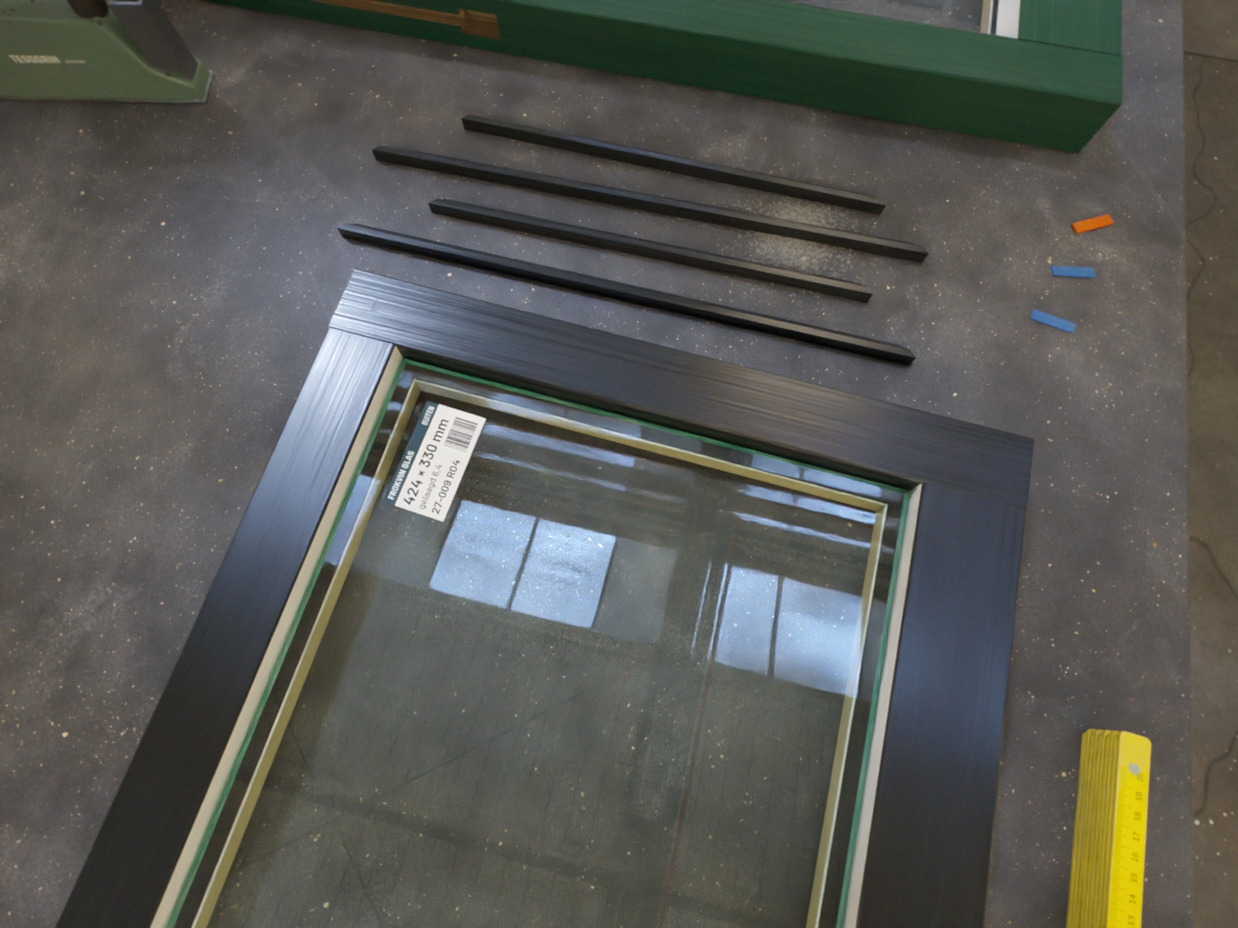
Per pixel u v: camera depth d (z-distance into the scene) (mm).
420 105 569
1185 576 443
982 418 478
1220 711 1219
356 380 437
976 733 369
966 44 517
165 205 540
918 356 493
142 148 558
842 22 525
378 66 582
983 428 422
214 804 375
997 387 485
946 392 484
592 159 550
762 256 520
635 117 562
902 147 550
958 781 362
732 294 510
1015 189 536
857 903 348
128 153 557
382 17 578
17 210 541
